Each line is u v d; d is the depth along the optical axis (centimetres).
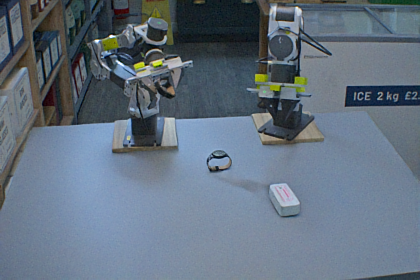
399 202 163.2
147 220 156.7
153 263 140.5
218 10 514.8
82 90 412.3
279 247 145.9
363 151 190.6
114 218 157.4
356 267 138.2
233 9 515.0
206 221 156.3
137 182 174.1
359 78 272.4
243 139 198.6
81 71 416.6
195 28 520.8
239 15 517.9
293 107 153.8
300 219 156.7
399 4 329.6
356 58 267.6
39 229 152.4
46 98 340.6
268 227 153.6
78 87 401.4
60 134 202.7
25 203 163.5
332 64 268.5
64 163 184.3
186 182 174.1
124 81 192.2
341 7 313.6
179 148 193.1
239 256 142.9
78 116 392.0
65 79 357.8
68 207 162.0
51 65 319.7
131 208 161.8
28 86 270.8
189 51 510.2
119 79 193.6
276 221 156.0
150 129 195.2
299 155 188.5
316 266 139.0
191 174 178.2
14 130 253.9
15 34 249.1
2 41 230.6
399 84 274.9
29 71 274.5
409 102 279.5
